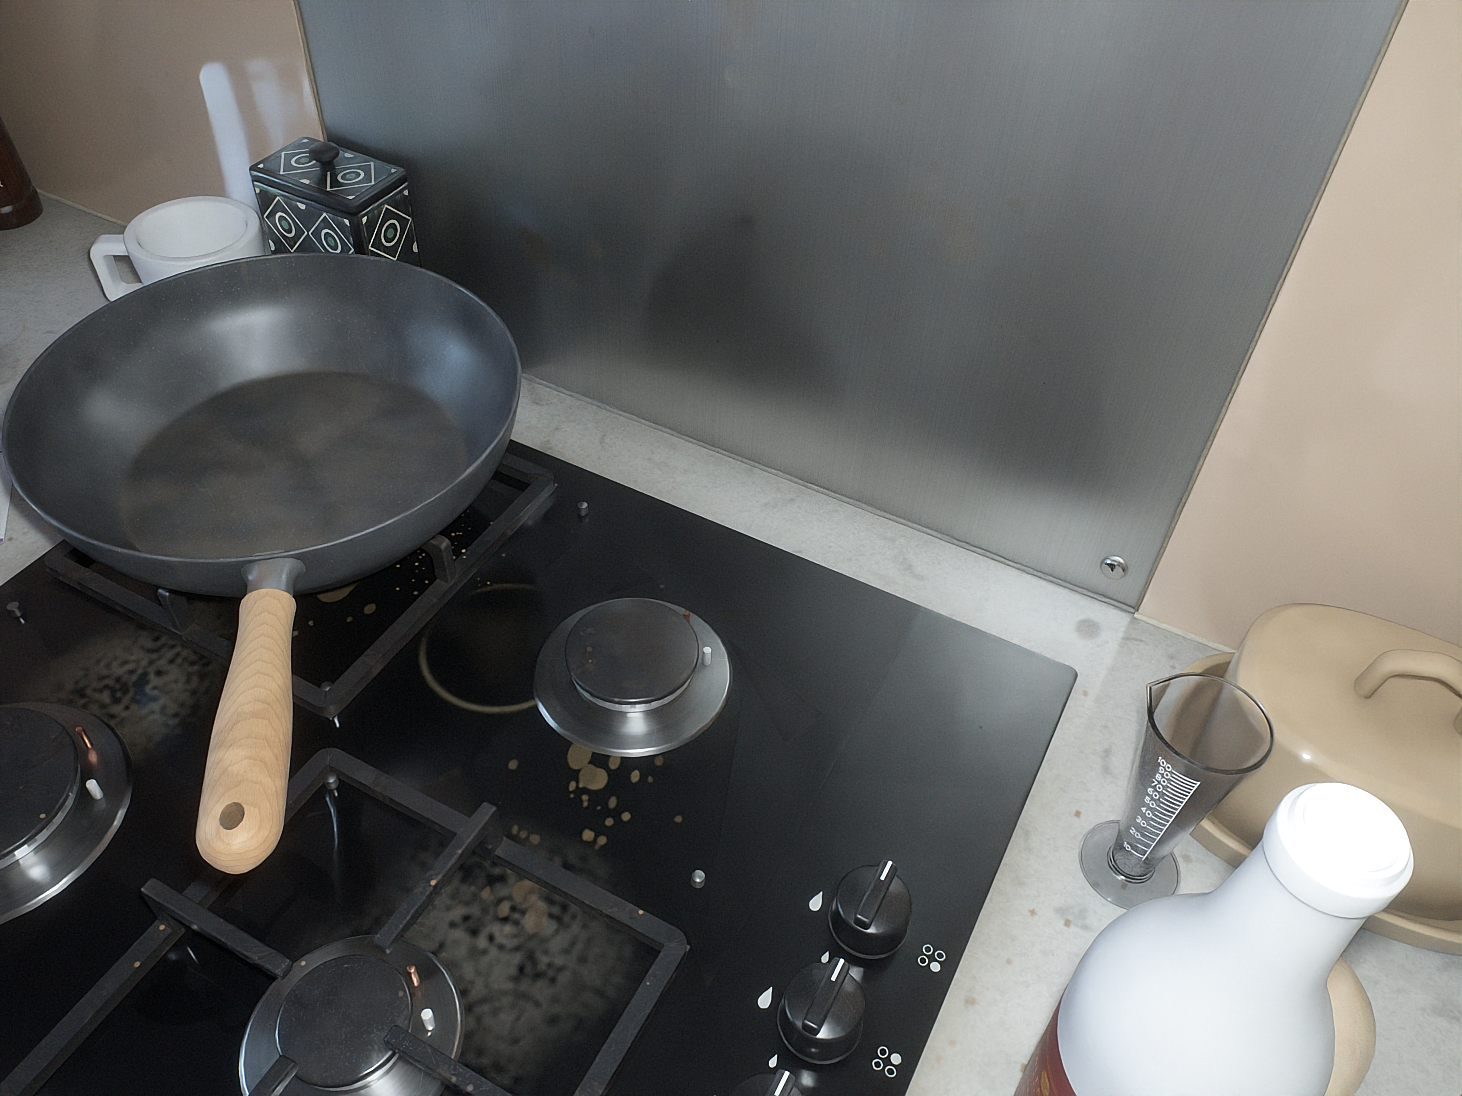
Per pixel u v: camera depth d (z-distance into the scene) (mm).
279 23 769
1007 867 611
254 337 773
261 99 822
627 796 621
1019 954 577
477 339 748
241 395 763
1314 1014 346
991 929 586
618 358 819
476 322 744
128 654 671
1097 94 553
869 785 632
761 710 664
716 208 699
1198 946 350
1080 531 721
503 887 581
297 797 601
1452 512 596
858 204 651
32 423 660
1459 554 608
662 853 598
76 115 935
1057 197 594
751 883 589
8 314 904
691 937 567
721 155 674
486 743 640
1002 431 702
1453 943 573
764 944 567
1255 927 327
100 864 580
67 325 898
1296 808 309
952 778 638
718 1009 543
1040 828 628
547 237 779
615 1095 515
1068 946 581
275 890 574
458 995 541
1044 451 696
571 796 619
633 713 649
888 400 728
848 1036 512
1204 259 578
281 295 773
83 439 692
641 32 649
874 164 631
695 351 780
